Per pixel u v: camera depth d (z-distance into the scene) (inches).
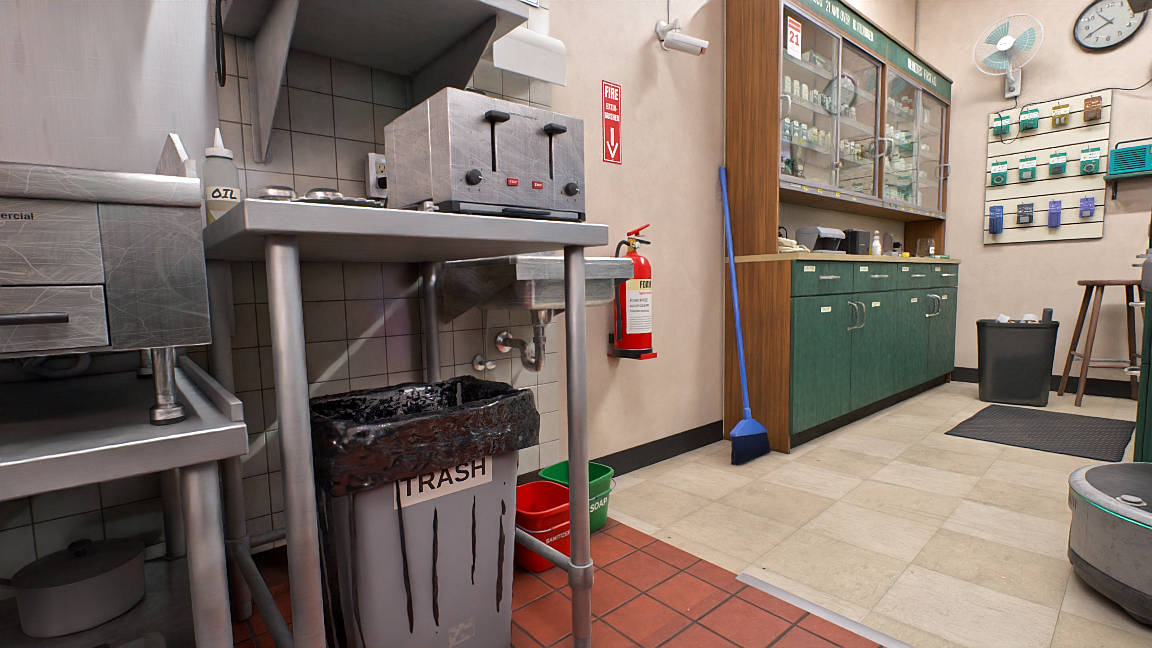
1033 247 142.10
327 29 49.07
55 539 43.90
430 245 37.86
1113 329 131.80
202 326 26.53
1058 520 67.21
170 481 46.16
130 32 45.01
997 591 52.46
